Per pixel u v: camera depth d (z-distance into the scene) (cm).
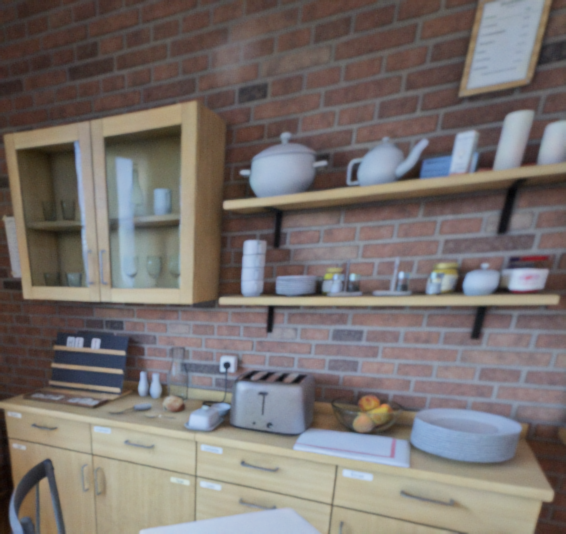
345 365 194.6
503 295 149.4
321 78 171.6
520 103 150.8
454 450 149.8
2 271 266.6
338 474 161.2
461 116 157.5
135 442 198.7
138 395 237.7
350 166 167.9
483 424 159.3
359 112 169.2
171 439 189.4
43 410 216.0
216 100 189.0
